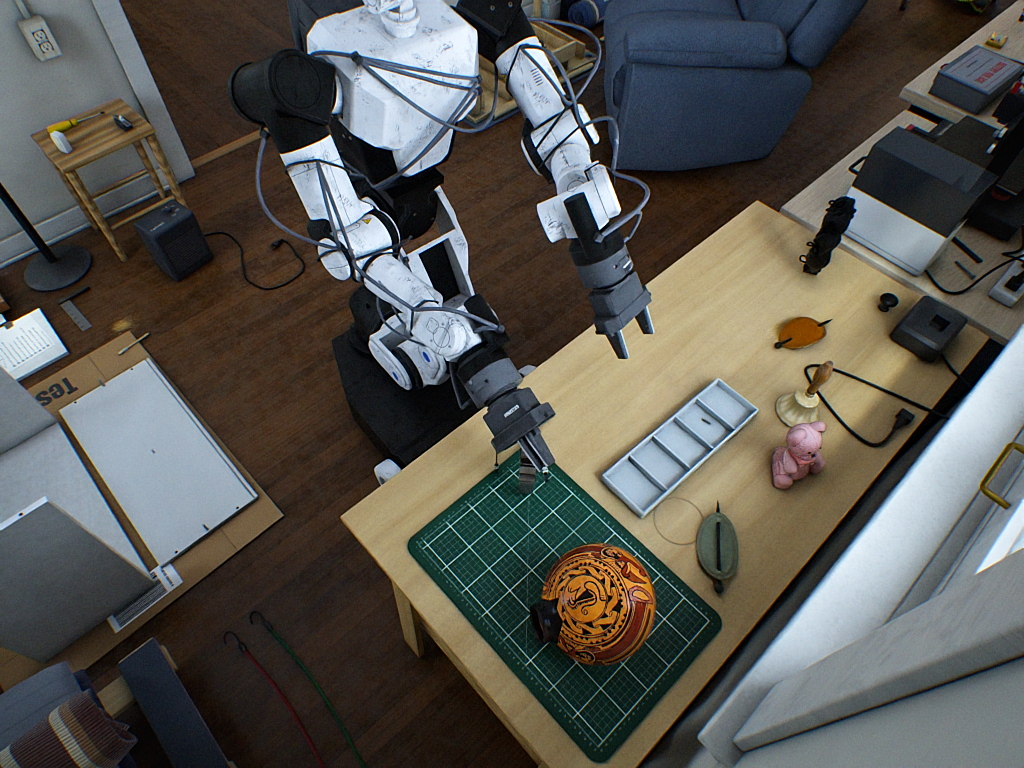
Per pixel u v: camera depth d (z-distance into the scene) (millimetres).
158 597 1784
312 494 1977
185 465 2004
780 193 2821
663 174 2888
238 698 1646
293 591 1806
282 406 2160
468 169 2896
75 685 1387
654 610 942
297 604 1785
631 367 1320
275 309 2408
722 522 1113
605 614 915
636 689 968
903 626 486
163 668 1541
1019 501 799
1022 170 1605
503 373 1026
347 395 1984
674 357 1336
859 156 1803
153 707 1492
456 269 1507
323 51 1014
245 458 2046
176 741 1452
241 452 2058
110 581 1665
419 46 1060
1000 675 340
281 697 1643
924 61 3488
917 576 829
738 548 1100
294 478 2007
